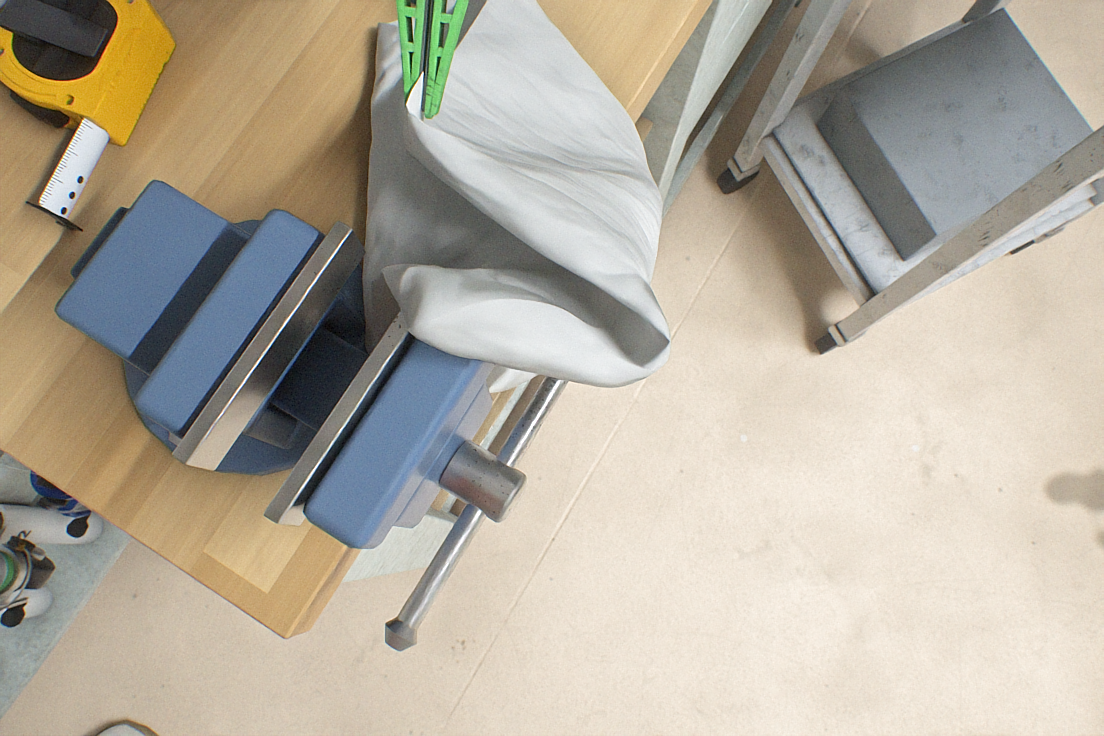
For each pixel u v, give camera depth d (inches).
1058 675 48.40
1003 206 31.71
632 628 48.80
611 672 48.26
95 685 47.91
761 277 53.63
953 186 41.46
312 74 17.24
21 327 16.01
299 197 16.64
